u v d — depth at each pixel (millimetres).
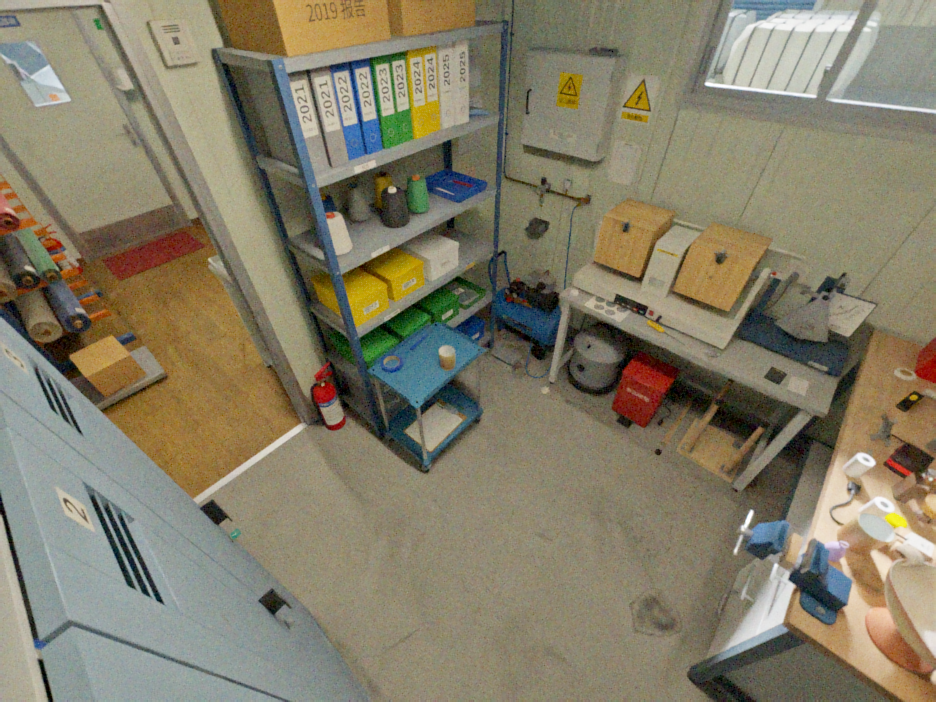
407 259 2106
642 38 1842
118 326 3331
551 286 2640
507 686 1614
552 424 2511
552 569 1916
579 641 1713
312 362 2335
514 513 2114
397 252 2160
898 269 1670
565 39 2060
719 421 2494
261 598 857
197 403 2714
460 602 1828
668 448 2368
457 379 2804
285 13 1147
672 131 1954
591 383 2585
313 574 1930
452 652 1698
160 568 468
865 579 1101
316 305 2073
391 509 2148
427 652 1700
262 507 2177
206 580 607
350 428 2532
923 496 1235
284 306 2027
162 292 3668
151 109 1346
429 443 2277
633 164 2151
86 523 375
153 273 3904
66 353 3111
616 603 1809
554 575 1898
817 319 1728
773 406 2329
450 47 1623
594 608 1798
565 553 1966
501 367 2876
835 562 1132
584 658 1671
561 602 1818
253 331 2700
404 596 1852
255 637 633
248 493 2238
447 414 2420
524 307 2815
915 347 1725
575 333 3068
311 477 2296
